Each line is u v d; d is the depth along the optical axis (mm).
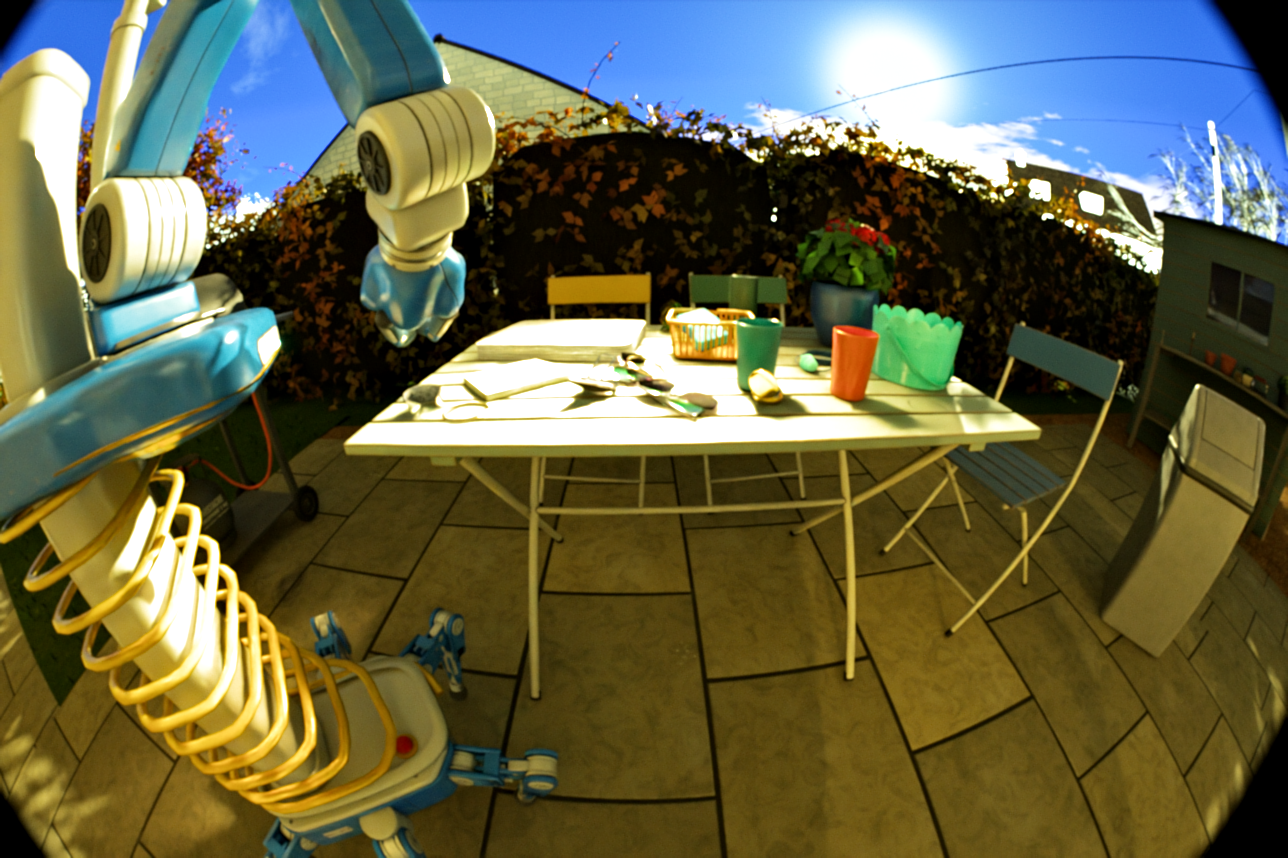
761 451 471
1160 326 1271
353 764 403
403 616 1023
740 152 2145
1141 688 336
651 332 1017
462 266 327
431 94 175
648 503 1562
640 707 801
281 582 1063
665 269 2367
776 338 573
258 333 279
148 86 88
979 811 366
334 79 157
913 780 505
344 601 1042
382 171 180
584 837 511
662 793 601
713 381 662
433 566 1231
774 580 1153
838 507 988
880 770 555
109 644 511
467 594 1128
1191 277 824
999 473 783
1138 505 1012
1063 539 1023
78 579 122
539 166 2123
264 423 1158
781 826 497
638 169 2095
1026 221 1954
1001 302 2250
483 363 810
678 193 2180
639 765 664
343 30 128
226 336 211
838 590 1081
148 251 163
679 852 476
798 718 727
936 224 1969
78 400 111
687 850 479
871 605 1003
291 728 356
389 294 288
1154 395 1413
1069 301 2082
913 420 502
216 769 198
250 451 1984
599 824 539
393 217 219
